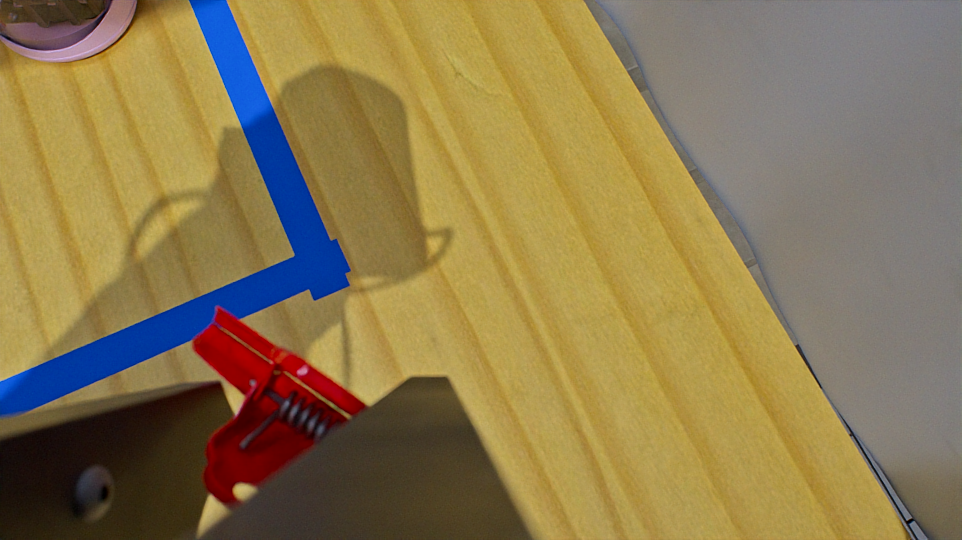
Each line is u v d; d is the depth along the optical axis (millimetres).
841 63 252
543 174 367
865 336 294
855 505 322
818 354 331
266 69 379
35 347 328
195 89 374
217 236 348
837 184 280
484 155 369
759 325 346
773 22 272
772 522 318
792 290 333
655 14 354
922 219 243
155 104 370
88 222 348
